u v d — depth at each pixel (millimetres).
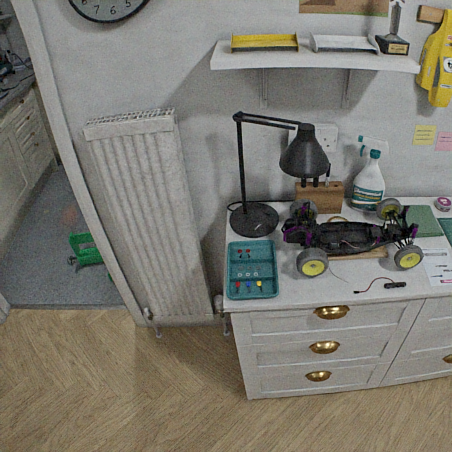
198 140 1073
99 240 1303
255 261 1048
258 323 1049
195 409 1484
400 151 1172
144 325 1746
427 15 819
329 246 1036
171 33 820
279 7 806
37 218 2309
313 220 1022
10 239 2097
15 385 1434
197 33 832
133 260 1293
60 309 1788
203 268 1399
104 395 1481
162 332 1746
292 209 1088
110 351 1646
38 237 2173
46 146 2486
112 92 913
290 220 1042
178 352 1675
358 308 1030
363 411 1506
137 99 944
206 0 768
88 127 892
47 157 2518
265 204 1210
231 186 1214
